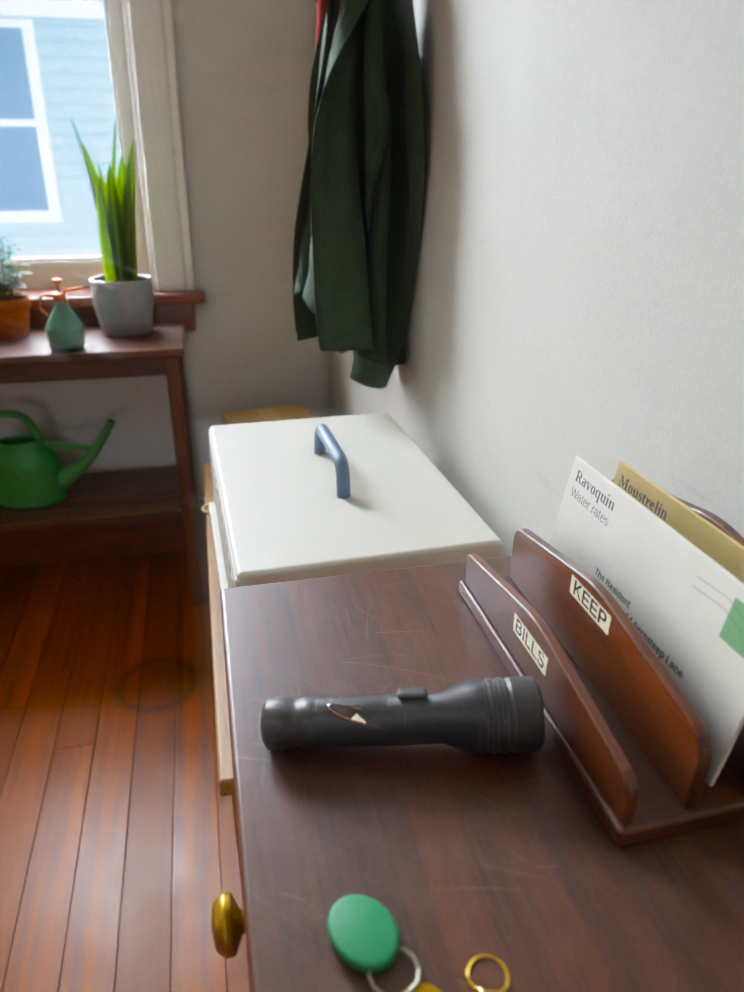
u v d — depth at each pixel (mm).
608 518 486
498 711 399
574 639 475
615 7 570
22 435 1812
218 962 1065
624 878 344
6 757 1429
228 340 1986
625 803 354
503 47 780
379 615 546
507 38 768
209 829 1285
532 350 781
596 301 644
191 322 1924
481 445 957
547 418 760
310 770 405
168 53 1639
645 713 398
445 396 1086
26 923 1112
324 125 1049
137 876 1195
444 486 914
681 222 519
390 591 577
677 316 534
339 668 488
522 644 465
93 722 1526
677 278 530
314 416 1936
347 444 1044
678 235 524
